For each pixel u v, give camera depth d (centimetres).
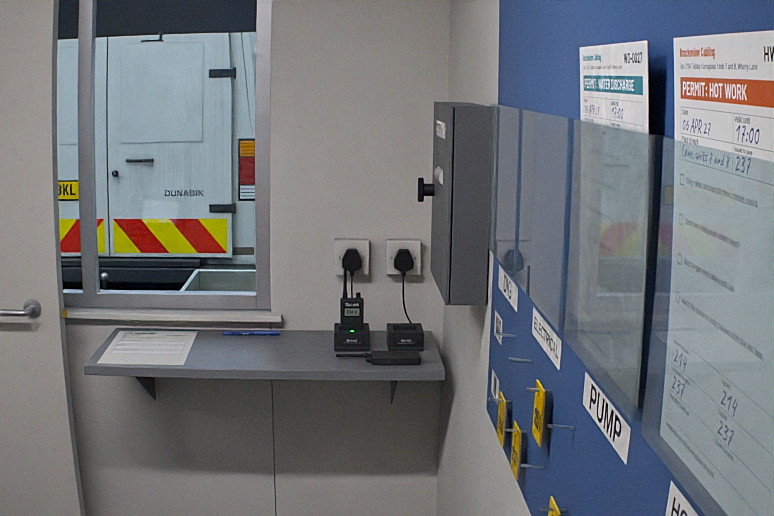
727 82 51.9
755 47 47.3
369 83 227.5
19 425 226.6
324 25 224.2
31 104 210.5
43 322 221.4
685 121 59.7
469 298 166.1
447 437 226.8
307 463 246.8
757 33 46.8
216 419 243.3
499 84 143.3
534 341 116.9
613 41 80.6
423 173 232.6
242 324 238.3
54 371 224.0
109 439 243.3
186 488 247.0
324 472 247.5
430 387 243.9
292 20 223.6
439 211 177.3
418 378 207.5
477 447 176.2
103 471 245.2
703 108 56.2
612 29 80.8
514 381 130.1
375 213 234.1
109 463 244.8
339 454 246.6
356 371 206.6
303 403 243.3
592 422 88.0
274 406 243.1
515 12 128.4
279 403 243.0
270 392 242.3
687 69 58.6
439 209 177.3
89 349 238.0
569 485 96.0
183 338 227.9
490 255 164.2
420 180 186.1
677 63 60.4
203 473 246.3
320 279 236.8
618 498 77.9
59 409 226.1
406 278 237.7
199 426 243.5
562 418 100.6
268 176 234.1
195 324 237.8
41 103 210.6
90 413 241.6
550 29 106.4
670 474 65.0
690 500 60.5
